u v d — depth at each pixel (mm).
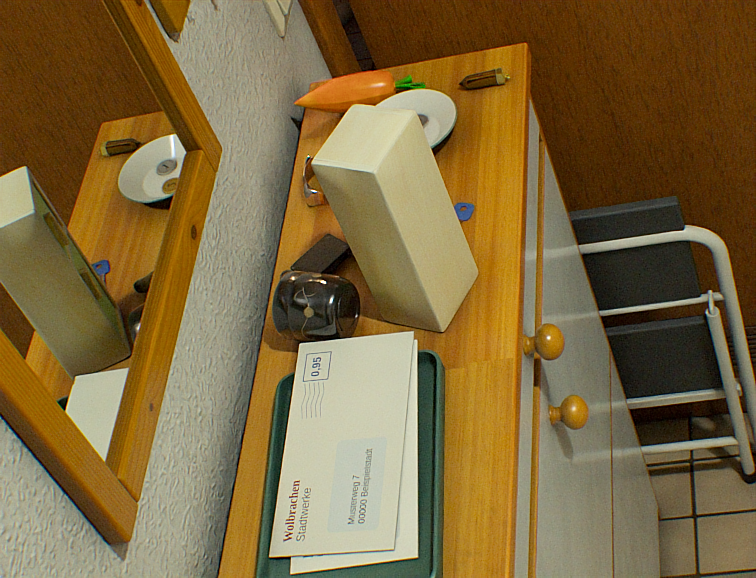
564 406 1436
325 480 1233
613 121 1869
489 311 1327
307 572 1187
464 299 1347
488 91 1539
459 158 1481
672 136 1876
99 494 1037
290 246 1469
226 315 1360
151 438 1132
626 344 1995
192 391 1263
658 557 2125
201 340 1297
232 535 1244
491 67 1564
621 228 1794
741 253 2028
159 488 1174
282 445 1287
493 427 1236
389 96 1556
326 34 1737
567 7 1738
